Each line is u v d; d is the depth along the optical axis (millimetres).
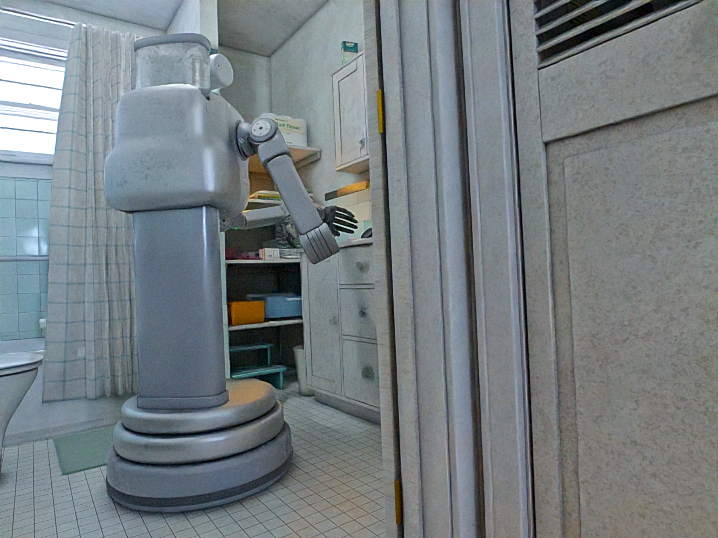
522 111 769
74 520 1301
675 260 595
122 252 2234
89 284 2132
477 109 819
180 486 1318
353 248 2111
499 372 794
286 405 2455
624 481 652
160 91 1417
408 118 892
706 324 568
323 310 2350
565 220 724
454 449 822
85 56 2216
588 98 678
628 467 648
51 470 1673
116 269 2204
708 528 568
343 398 2212
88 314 2126
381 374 970
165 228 1448
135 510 1353
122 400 2252
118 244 2263
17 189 2617
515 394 769
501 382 791
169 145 1387
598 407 682
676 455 597
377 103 958
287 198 1554
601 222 673
